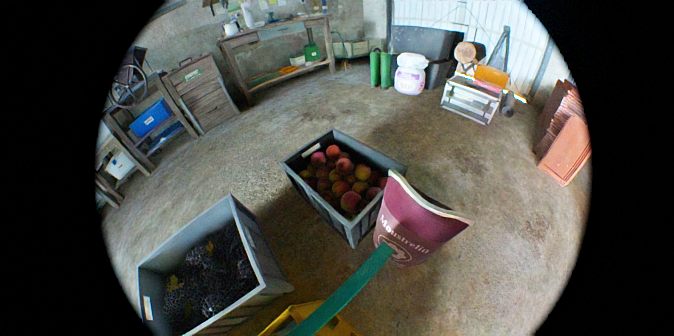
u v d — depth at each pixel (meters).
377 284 0.500
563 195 0.545
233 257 0.533
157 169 1.153
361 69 2.159
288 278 0.526
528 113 1.165
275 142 1.116
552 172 0.630
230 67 1.553
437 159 0.852
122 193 1.004
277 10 1.513
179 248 0.477
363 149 0.639
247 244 0.419
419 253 0.336
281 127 1.248
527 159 0.770
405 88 1.398
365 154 0.650
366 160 0.672
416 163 0.848
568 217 0.457
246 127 1.344
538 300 0.304
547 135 0.671
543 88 1.060
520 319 0.292
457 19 1.429
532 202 0.581
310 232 0.655
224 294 0.413
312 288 0.510
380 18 2.150
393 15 1.980
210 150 1.184
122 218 0.767
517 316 0.305
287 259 0.585
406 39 1.309
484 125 1.039
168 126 1.360
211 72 1.158
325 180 0.625
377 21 2.227
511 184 0.676
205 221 0.521
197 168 1.045
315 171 0.682
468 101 1.033
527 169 0.720
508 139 0.913
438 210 0.269
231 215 0.599
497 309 0.353
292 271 0.554
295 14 1.685
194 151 1.226
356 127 1.127
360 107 1.327
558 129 0.593
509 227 0.538
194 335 0.246
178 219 0.743
